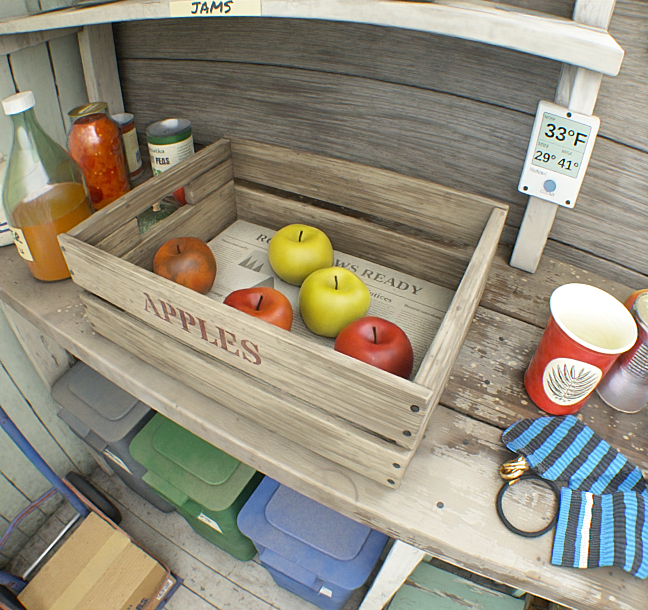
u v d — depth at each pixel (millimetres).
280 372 330
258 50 680
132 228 475
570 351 356
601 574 285
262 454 384
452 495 352
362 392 295
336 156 737
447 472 369
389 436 310
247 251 592
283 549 688
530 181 488
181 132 667
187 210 551
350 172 516
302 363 309
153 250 519
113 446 875
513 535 320
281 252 501
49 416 1036
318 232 518
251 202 624
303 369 313
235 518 823
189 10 363
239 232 626
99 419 868
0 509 931
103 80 791
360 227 557
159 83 824
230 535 885
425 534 328
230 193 617
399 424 296
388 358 375
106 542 908
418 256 538
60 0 679
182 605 970
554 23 309
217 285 540
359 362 289
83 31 707
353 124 685
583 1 354
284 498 753
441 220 493
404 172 693
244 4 336
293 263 497
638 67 425
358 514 359
